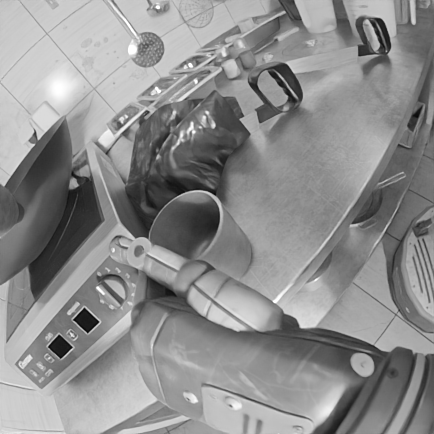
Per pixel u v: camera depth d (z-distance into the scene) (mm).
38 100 504
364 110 274
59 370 199
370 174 220
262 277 219
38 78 473
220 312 76
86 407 197
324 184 244
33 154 382
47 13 385
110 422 174
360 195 216
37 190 201
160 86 639
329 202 229
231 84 511
